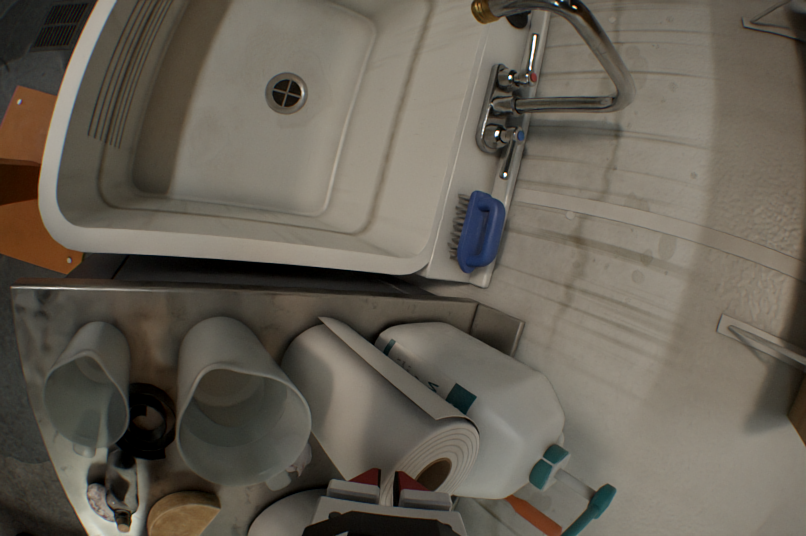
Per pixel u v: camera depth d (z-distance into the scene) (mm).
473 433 262
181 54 372
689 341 317
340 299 384
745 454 246
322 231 506
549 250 466
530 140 482
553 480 314
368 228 569
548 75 445
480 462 309
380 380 281
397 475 195
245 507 382
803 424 159
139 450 259
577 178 427
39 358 169
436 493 160
